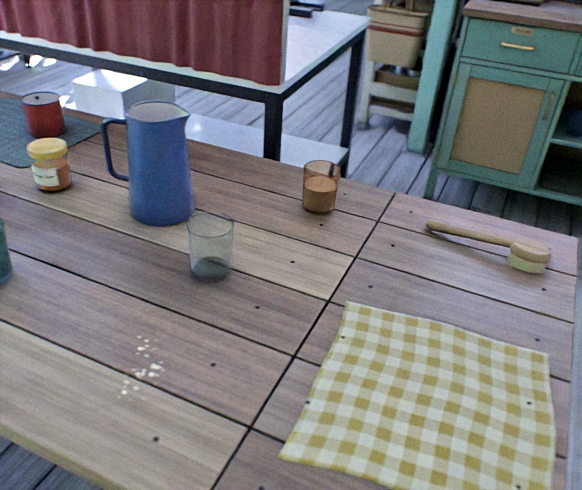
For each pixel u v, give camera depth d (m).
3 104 1.462
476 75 2.267
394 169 2.896
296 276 0.939
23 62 3.969
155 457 0.651
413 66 2.894
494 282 0.953
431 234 1.064
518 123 2.298
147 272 0.929
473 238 1.024
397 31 2.806
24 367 0.751
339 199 1.154
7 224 1.022
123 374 0.750
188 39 1.597
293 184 1.196
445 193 2.714
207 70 1.612
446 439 0.690
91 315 0.839
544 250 0.970
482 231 1.082
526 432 0.704
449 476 0.649
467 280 0.954
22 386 0.725
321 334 0.830
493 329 0.857
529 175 2.380
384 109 3.196
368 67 3.102
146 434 0.675
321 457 0.661
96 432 0.674
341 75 4.071
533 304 0.911
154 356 0.778
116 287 0.894
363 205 1.139
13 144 1.277
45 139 1.115
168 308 0.862
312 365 0.779
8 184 1.139
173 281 0.913
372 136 3.219
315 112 3.473
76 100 2.378
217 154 1.295
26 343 0.786
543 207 2.649
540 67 2.155
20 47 1.879
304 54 1.801
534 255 0.961
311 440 0.679
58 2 1.696
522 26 2.111
